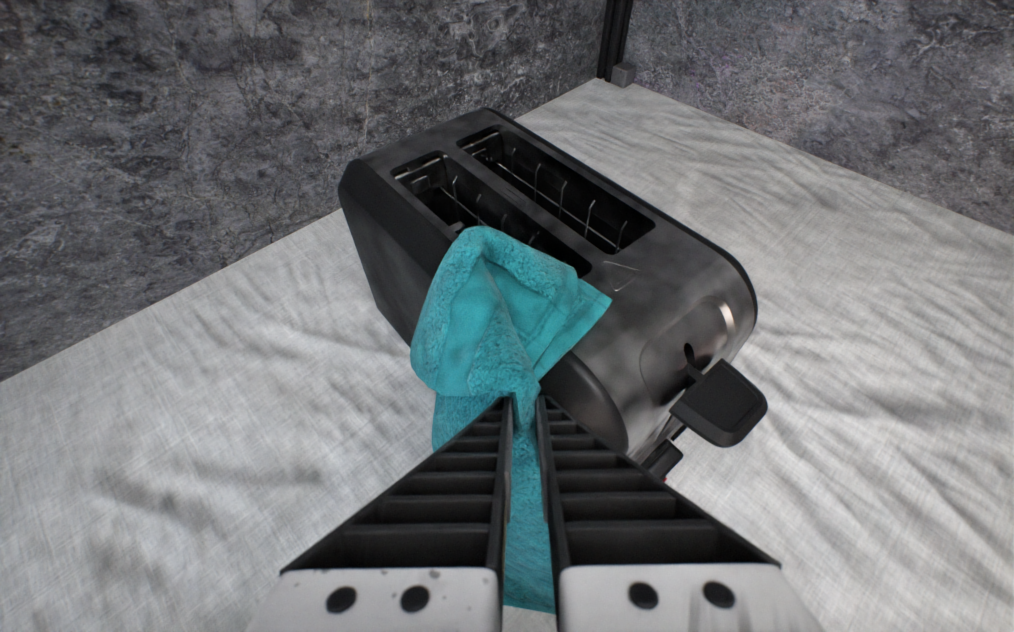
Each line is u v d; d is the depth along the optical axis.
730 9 0.557
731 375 0.207
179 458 0.338
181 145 0.373
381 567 0.081
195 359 0.393
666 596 0.063
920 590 0.282
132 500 0.319
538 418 0.131
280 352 0.397
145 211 0.382
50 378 0.382
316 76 0.417
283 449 0.342
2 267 0.337
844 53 0.501
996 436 0.345
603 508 0.088
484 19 0.511
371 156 0.276
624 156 0.586
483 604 0.063
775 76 0.564
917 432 0.347
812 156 0.584
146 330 0.413
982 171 0.474
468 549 0.080
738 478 0.326
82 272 0.375
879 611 0.275
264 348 0.400
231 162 0.408
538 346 0.179
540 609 0.265
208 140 0.385
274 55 0.383
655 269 0.214
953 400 0.364
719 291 0.211
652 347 0.194
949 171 0.494
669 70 0.659
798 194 0.534
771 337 0.404
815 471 0.329
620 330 0.192
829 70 0.520
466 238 0.174
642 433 0.195
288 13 0.372
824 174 0.559
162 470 0.332
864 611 0.275
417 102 0.513
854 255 0.469
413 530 0.079
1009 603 0.277
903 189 0.535
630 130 0.626
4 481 0.328
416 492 0.099
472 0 0.486
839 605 0.277
